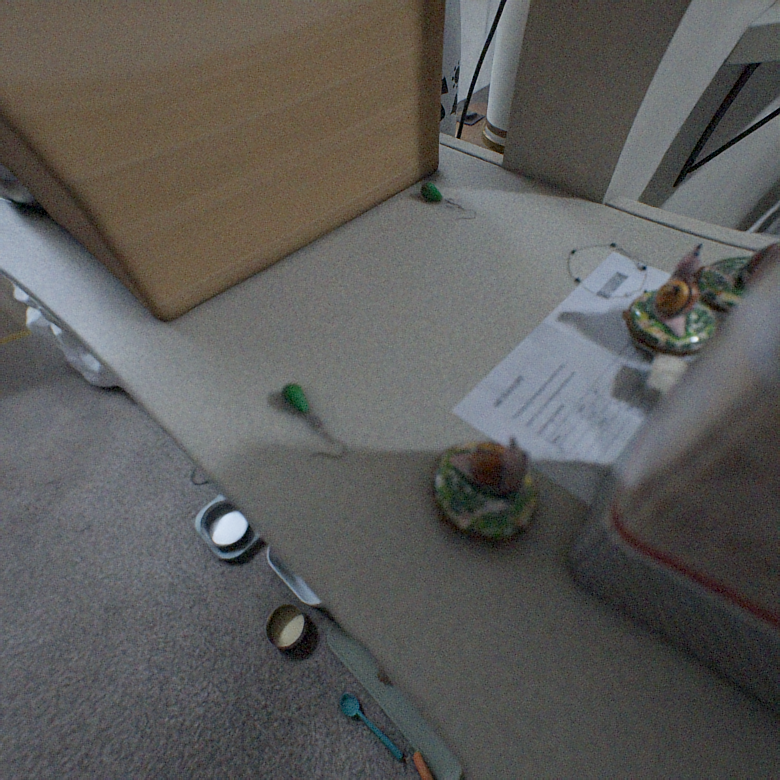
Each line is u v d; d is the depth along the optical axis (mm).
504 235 391
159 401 297
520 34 563
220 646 1026
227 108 288
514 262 369
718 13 365
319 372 307
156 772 928
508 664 201
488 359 308
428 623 212
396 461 263
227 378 306
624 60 348
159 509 1228
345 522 243
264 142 315
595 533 190
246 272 363
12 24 229
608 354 306
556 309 334
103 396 1469
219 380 305
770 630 157
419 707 195
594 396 286
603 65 357
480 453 216
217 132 291
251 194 330
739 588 150
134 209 282
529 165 441
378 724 933
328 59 317
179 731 952
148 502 1241
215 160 299
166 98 265
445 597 219
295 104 316
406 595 220
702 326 289
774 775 189
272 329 333
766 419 102
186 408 292
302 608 1065
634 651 204
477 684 198
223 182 311
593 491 248
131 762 941
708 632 181
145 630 1055
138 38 249
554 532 236
